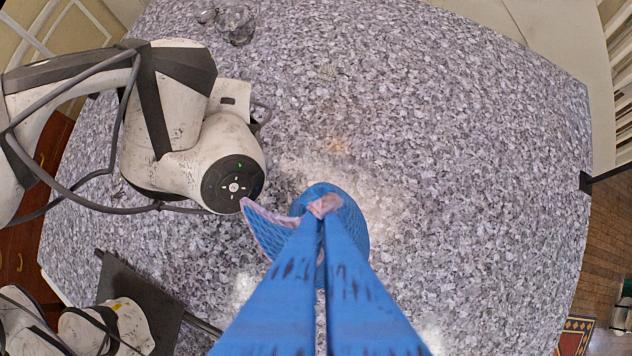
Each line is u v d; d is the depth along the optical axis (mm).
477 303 550
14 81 105
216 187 273
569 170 599
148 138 254
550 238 565
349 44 714
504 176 610
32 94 122
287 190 635
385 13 736
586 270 1158
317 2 760
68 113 1291
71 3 937
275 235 175
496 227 585
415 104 663
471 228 590
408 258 586
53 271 620
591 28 517
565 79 664
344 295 64
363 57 701
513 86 663
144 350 527
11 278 690
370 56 701
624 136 832
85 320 373
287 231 153
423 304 561
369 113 664
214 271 603
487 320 537
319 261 182
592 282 1132
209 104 372
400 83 678
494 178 611
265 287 66
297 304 60
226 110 384
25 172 129
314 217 115
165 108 249
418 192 616
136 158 259
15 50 697
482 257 573
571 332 1073
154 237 628
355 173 634
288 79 698
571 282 529
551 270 546
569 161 604
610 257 1147
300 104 680
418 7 739
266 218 164
